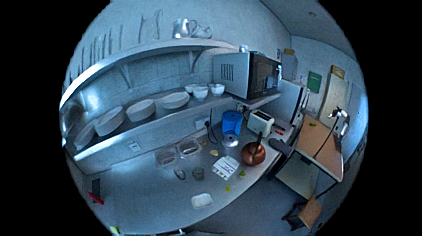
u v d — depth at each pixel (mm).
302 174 915
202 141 884
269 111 1035
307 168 964
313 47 957
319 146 647
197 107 452
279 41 1121
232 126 859
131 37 280
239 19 596
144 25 286
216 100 507
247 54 412
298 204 573
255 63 415
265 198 943
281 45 1208
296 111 746
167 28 387
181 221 294
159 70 505
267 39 930
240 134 956
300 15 385
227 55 525
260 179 1249
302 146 729
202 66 667
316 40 759
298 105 710
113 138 246
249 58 414
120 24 163
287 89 760
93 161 284
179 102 420
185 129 827
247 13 586
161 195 425
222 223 704
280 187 1028
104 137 230
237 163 663
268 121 807
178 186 506
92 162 272
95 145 175
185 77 633
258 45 889
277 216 612
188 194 464
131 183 430
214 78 724
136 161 615
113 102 379
